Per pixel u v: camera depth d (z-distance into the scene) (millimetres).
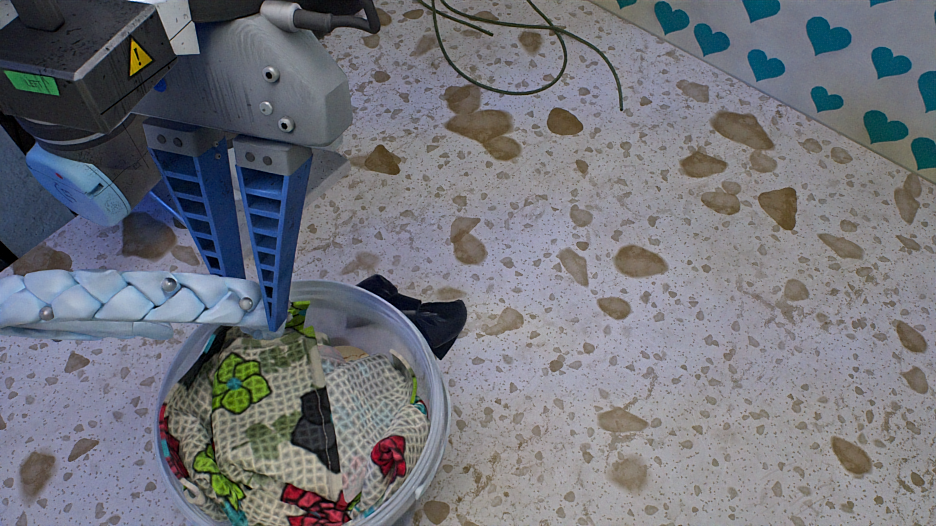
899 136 810
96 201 564
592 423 665
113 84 213
